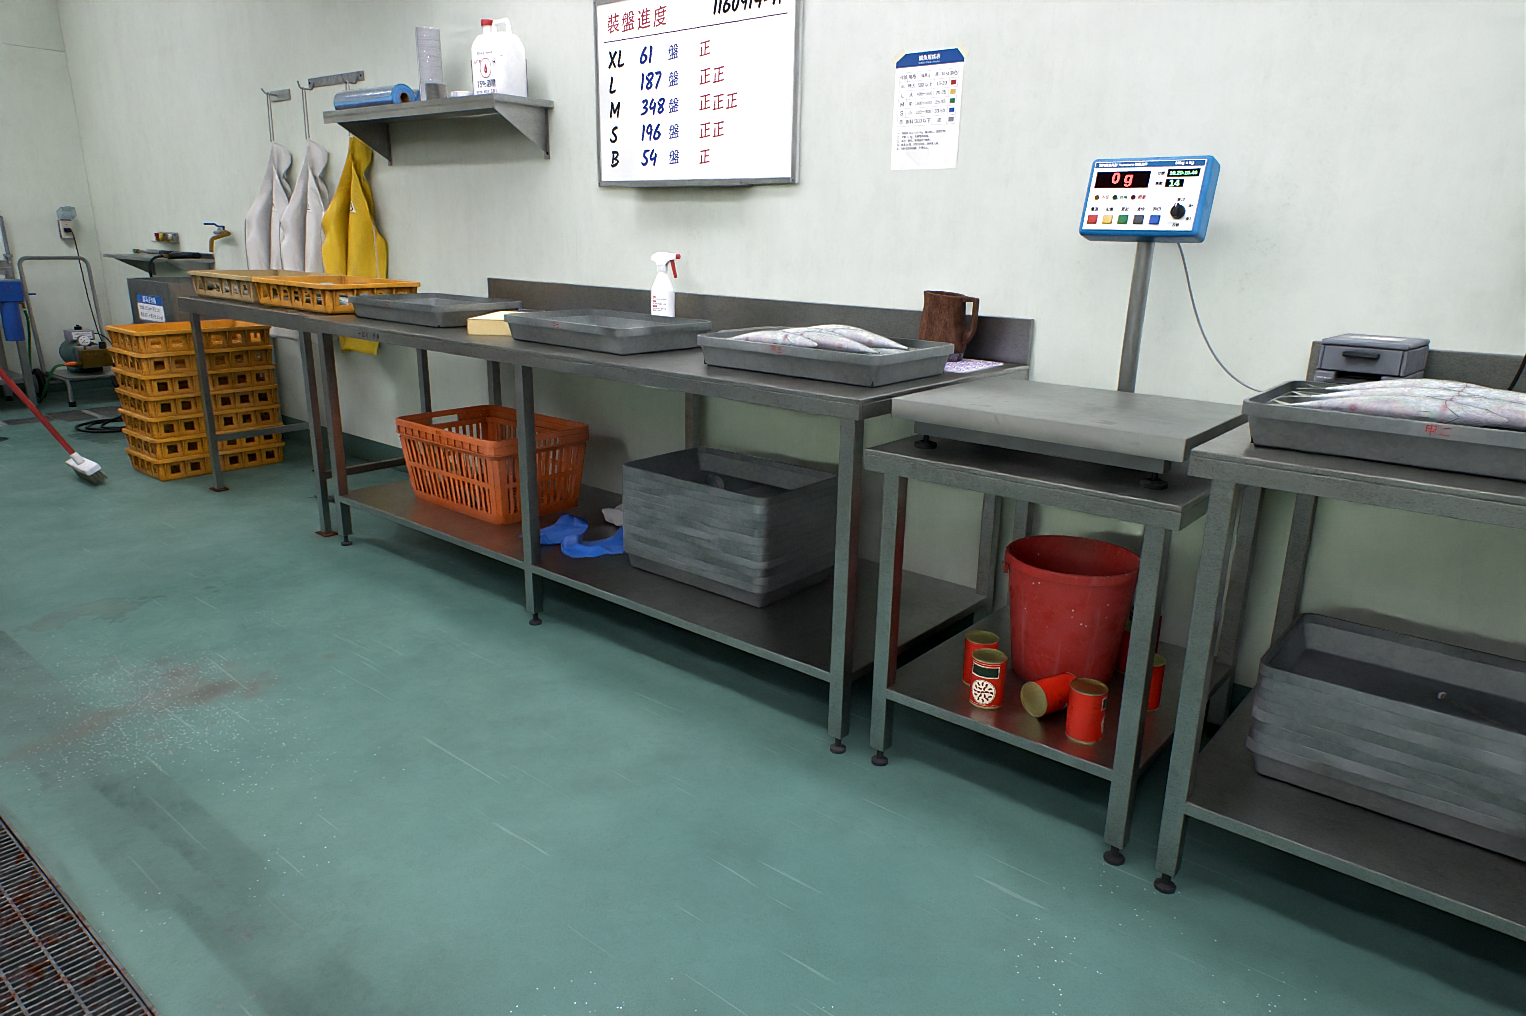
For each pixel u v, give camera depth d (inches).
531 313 118.41
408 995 61.67
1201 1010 61.75
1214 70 86.69
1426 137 78.13
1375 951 67.24
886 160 109.18
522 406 110.99
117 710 96.51
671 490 107.68
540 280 151.91
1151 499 67.19
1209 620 66.39
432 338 117.71
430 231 168.11
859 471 83.92
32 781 84.27
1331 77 81.34
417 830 78.29
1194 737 68.69
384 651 110.69
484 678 104.57
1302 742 70.52
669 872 73.74
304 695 100.15
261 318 149.99
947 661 92.17
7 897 70.11
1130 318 87.28
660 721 96.17
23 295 232.92
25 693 99.64
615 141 134.57
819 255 117.50
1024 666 87.92
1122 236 84.72
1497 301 77.34
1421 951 67.36
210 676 103.95
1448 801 65.39
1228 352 90.52
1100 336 97.78
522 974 63.52
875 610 104.21
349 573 134.95
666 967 64.33
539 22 140.46
